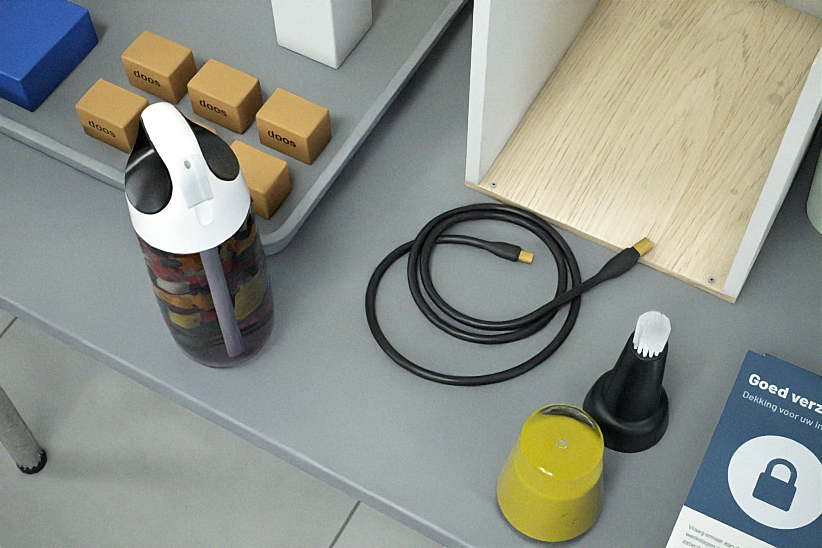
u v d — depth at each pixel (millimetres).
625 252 873
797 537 759
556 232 896
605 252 894
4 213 919
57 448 1661
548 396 830
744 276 837
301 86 982
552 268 887
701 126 948
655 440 804
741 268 832
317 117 916
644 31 1005
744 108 958
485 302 872
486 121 863
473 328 860
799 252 892
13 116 968
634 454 805
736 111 956
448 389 834
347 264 891
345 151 898
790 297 871
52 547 1583
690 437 812
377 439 814
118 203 923
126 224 913
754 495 775
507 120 914
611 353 848
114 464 1647
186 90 975
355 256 894
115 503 1616
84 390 1709
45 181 936
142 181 694
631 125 950
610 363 843
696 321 861
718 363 842
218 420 836
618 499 788
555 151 936
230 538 1588
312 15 948
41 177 938
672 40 999
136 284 883
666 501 787
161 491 1625
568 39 981
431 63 998
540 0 856
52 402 1700
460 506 787
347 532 1591
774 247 895
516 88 899
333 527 1595
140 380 857
